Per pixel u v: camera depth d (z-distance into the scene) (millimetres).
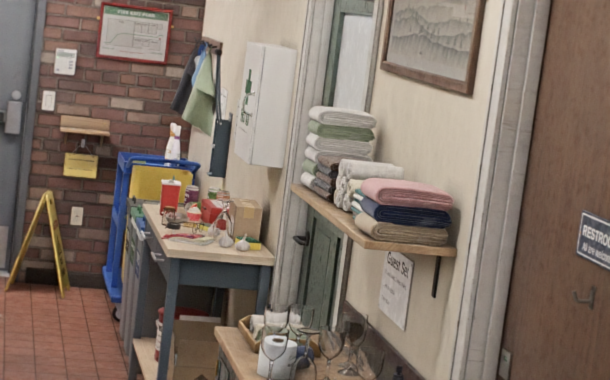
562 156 3344
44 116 8931
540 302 3389
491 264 3588
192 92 8249
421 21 4282
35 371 7099
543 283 3382
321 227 5727
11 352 7391
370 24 5297
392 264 4343
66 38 8884
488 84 3666
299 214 5921
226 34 8065
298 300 5949
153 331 7260
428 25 4208
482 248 3585
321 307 5572
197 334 6510
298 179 5909
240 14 7651
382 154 4596
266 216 6398
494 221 3572
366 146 4582
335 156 4530
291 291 5963
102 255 9133
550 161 3413
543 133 3473
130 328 7582
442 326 3839
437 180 4005
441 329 3845
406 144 4340
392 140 4497
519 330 3502
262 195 6539
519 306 3518
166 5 8974
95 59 8946
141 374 7287
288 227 5931
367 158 4591
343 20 5711
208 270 6041
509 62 3527
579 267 3188
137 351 6856
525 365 3443
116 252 8444
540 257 3416
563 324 3244
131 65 8994
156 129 9079
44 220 9026
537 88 3529
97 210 9083
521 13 3505
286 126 6121
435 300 3919
